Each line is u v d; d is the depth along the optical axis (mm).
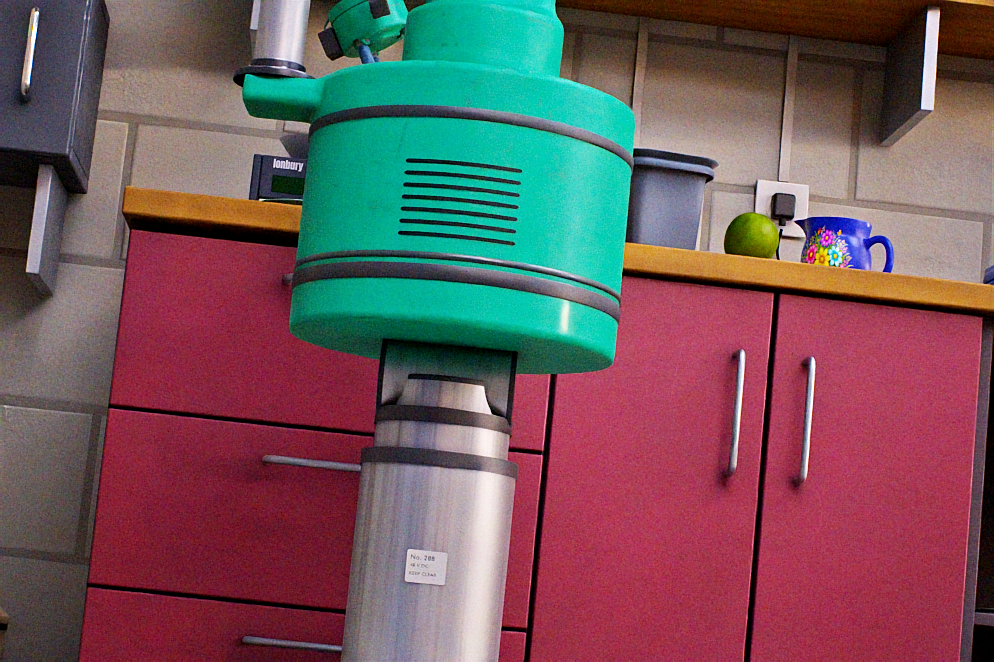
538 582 2732
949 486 2790
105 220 3359
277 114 2310
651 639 2733
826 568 2763
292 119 2326
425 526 2186
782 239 3438
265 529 2715
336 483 2729
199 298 2748
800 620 2751
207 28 3414
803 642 2747
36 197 3152
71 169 3182
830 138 3468
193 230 2812
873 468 2785
